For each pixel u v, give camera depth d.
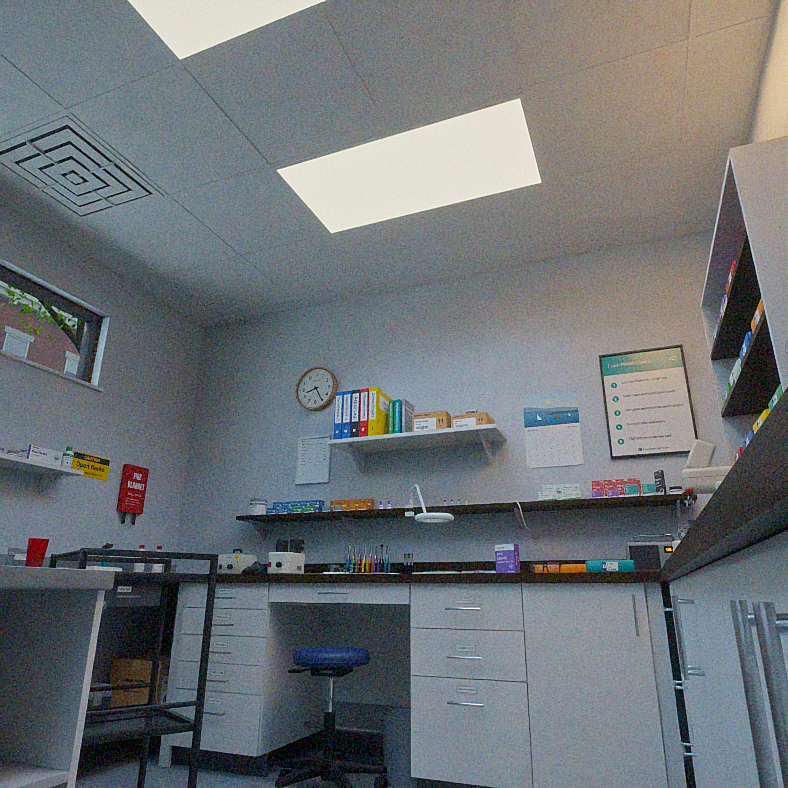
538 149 2.647
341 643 3.260
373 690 3.113
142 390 3.810
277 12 2.015
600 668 2.231
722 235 1.947
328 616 3.337
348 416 3.405
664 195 2.951
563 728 2.216
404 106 2.421
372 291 3.921
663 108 2.418
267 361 4.124
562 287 3.447
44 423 3.133
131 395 3.719
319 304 4.093
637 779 2.080
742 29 2.071
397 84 2.315
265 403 4.016
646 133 2.552
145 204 3.042
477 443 3.350
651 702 2.136
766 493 0.287
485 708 2.340
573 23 2.058
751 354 1.683
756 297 1.854
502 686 2.342
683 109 2.418
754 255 1.478
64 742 1.138
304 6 1.994
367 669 3.160
